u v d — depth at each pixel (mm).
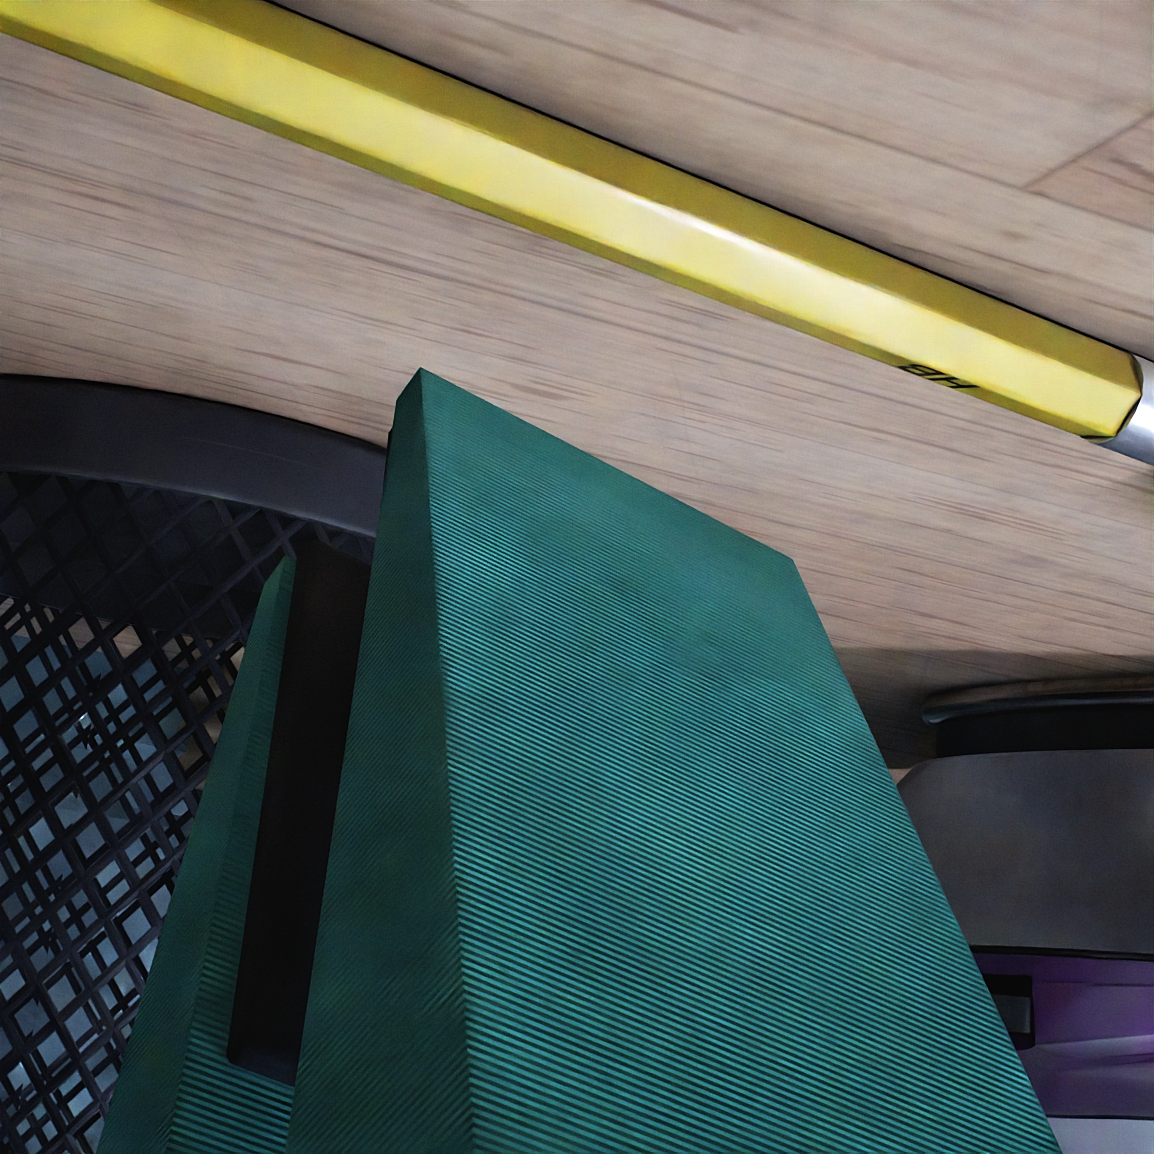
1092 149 140
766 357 186
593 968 70
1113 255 155
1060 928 283
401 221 167
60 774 383
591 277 173
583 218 145
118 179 167
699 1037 70
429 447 97
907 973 82
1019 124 138
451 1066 63
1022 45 128
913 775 312
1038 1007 286
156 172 164
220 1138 85
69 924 283
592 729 83
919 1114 74
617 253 148
